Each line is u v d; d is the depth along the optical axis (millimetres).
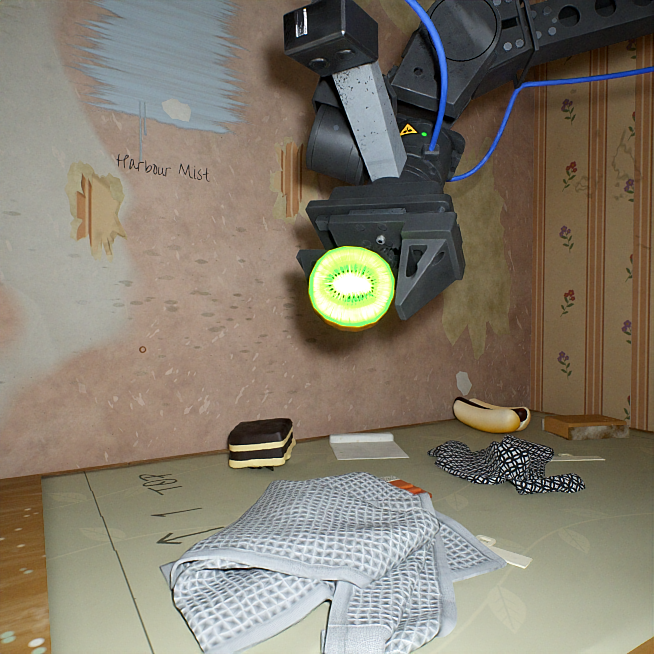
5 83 592
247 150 752
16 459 604
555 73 1053
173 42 692
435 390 961
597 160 975
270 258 775
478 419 833
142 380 679
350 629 274
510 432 804
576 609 325
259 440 598
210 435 730
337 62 299
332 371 838
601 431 799
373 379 883
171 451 701
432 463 655
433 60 354
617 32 380
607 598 338
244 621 293
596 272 978
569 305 1027
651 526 458
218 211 730
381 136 335
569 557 396
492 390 1046
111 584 351
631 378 921
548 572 372
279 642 289
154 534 433
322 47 280
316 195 815
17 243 601
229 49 734
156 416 690
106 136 650
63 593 339
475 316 1015
